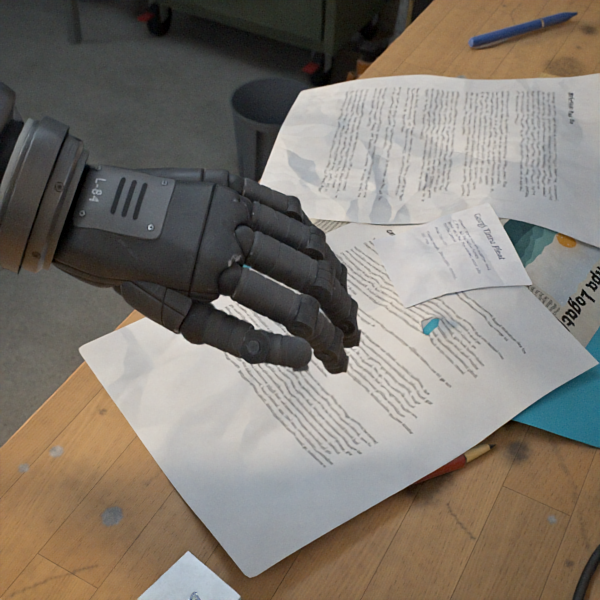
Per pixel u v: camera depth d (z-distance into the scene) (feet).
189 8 9.194
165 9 9.676
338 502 1.828
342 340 1.499
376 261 2.377
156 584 1.721
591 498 1.891
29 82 9.108
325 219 2.512
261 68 9.394
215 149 8.349
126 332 2.200
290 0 8.530
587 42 3.276
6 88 1.405
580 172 2.599
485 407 2.000
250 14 8.816
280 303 1.419
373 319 2.207
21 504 1.853
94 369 2.114
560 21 3.341
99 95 8.963
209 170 1.512
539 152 2.638
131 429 1.995
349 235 2.466
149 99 8.930
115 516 1.837
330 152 2.748
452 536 1.820
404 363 2.090
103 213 1.413
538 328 2.150
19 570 1.748
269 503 1.833
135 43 9.709
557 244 2.380
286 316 1.424
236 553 1.741
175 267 1.400
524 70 3.126
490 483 1.913
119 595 1.716
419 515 1.854
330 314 1.506
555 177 2.562
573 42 3.274
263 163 7.767
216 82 9.180
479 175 2.580
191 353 2.150
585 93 2.859
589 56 3.204
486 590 1.738
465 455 1.957
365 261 2.381
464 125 2.803
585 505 1.879
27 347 6.550
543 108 2.815
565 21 3.357
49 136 1.402
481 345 2.092
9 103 1.400
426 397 2.027
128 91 9.026
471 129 2.780
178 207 1.436
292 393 2.072
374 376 2.087
